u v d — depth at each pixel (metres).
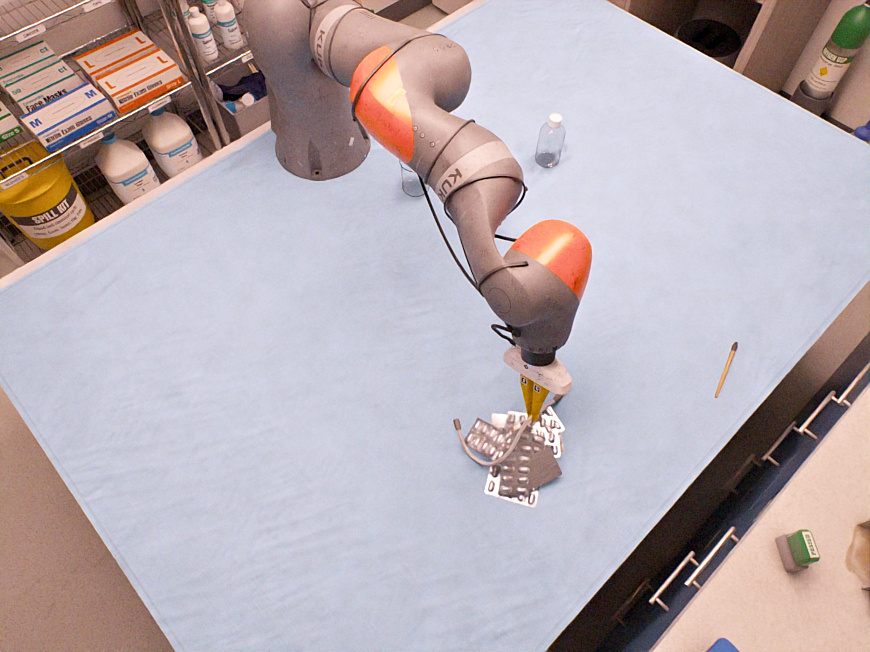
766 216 1.489
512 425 1.192
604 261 1.427
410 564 1.102
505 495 1.161
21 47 2.073
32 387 1.279
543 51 1.801
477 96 1.708
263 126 1.660
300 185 1.550
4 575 1.840
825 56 2.328
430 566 1.100
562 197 1.524
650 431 1.221
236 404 1.257
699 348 1.312
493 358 1.304
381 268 1.422
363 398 1.261
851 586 0.966
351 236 1.469
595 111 1.674
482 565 1.100
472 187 0.961
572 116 1.665
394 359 1.305
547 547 1.114
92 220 2.285
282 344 1.325
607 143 1.614
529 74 1.751
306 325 1.348
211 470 1.189
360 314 1.361
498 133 1.636
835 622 0.941
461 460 1.195
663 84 1.726
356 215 1.501
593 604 1.788
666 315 1.354
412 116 0.976
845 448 1.077
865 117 2.530
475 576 1.091
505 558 1.105
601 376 1.282
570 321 0.996
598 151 1.600
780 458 1.556
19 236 2.476
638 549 1.863
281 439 1.219
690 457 1.195
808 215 1.490
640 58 1.782
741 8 2.642
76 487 1.175
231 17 2.076
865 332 2.227
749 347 1.313
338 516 1.144
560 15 1.885
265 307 1.372
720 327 1.337
